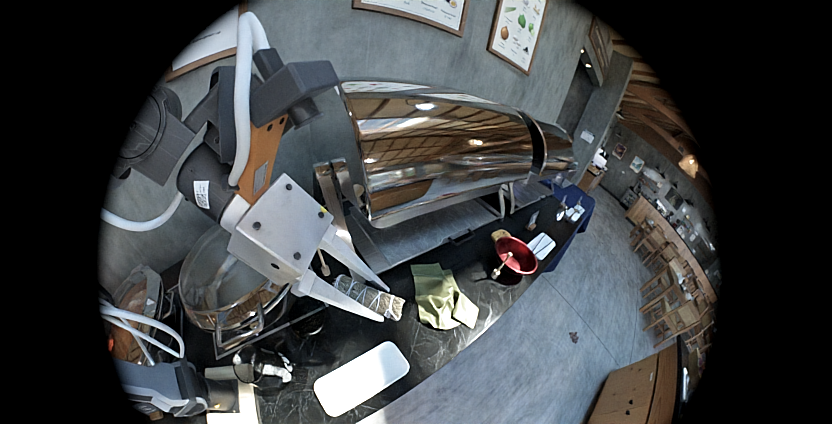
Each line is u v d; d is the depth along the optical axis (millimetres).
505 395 1049
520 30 473
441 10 337
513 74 737
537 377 1129
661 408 304
